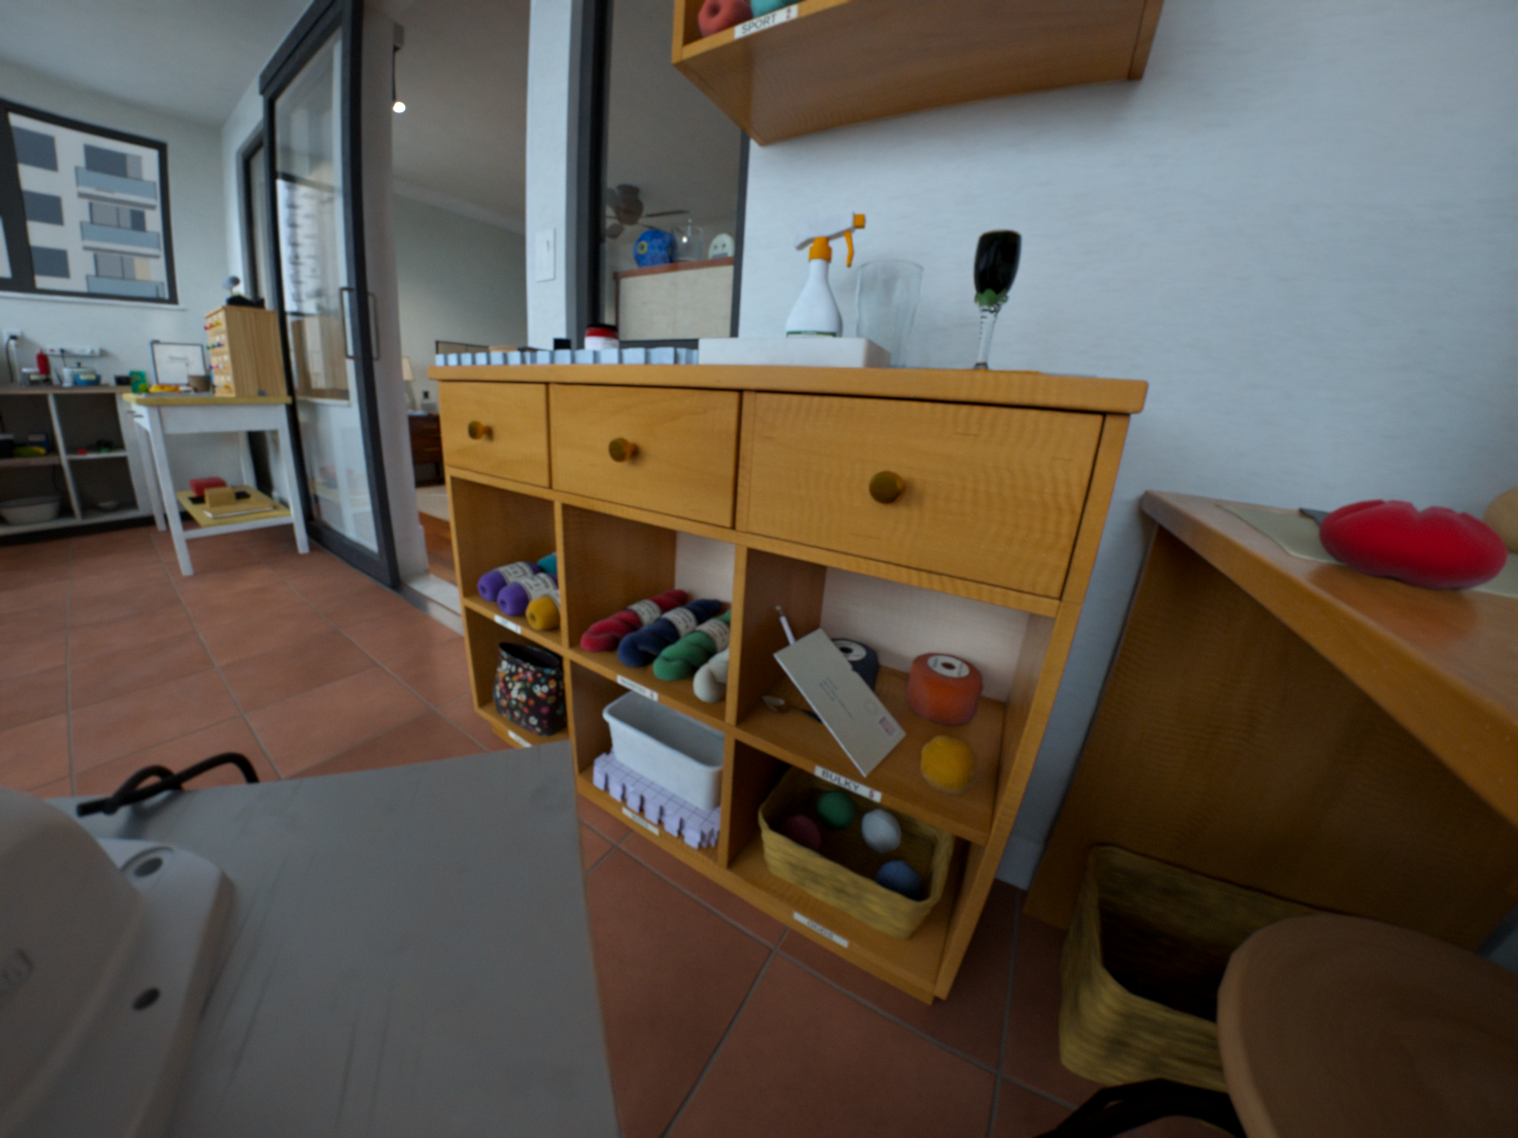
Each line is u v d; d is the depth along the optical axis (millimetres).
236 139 2264
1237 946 547
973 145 622
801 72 579
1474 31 350
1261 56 445
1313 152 443
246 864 141
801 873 668
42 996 75
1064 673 697
